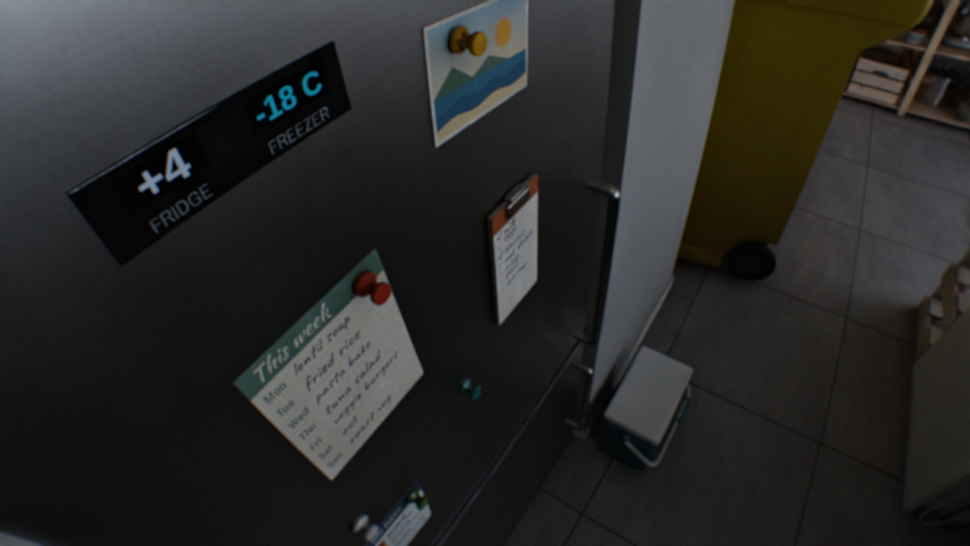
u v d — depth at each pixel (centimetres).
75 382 22.9
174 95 23.1
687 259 210.7
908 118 288.2
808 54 139.8
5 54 16.7
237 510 36.4
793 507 135.4
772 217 183.1
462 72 42.1
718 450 152.0
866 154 262.8
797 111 154.0
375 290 38.6
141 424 27.0
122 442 26.2
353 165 35.5
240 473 35.5
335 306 38.7
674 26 84.4
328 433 43.5
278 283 33.1
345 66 31.7
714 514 137.2
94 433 24.5
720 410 162.4
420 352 52.8
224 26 24.0
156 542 30.4
